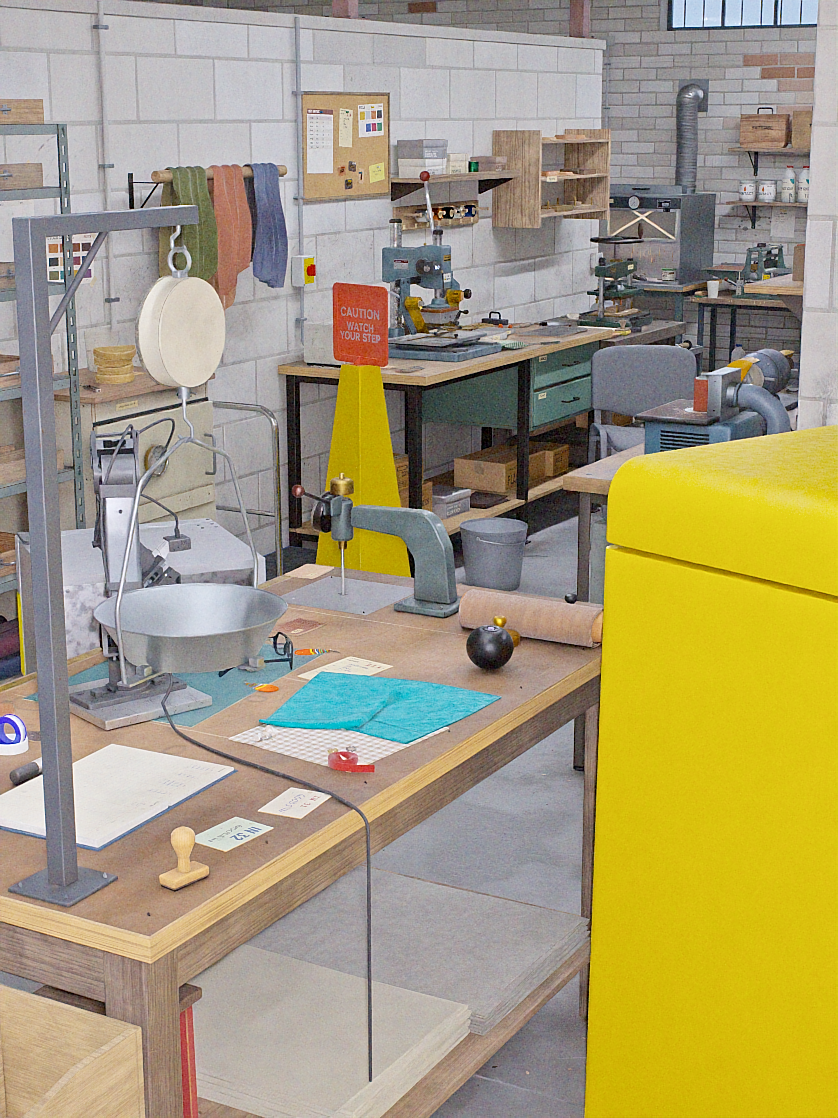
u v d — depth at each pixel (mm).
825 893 2574
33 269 2111
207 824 2515
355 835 2724
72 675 3184
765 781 2628
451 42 8026
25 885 2304
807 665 2540
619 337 8456
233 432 6912
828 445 2917
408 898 3736
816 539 2498
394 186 7700
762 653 2598
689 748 2730
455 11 11815
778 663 2579
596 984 2957
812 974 2613
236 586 2608
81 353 6081
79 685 3072
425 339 7292
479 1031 3262
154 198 6325
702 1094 2813
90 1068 2082
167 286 2348
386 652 3316
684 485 2684
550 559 7564
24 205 5749
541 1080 3491
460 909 3684
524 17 11580
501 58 8455
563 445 8390
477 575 7030
